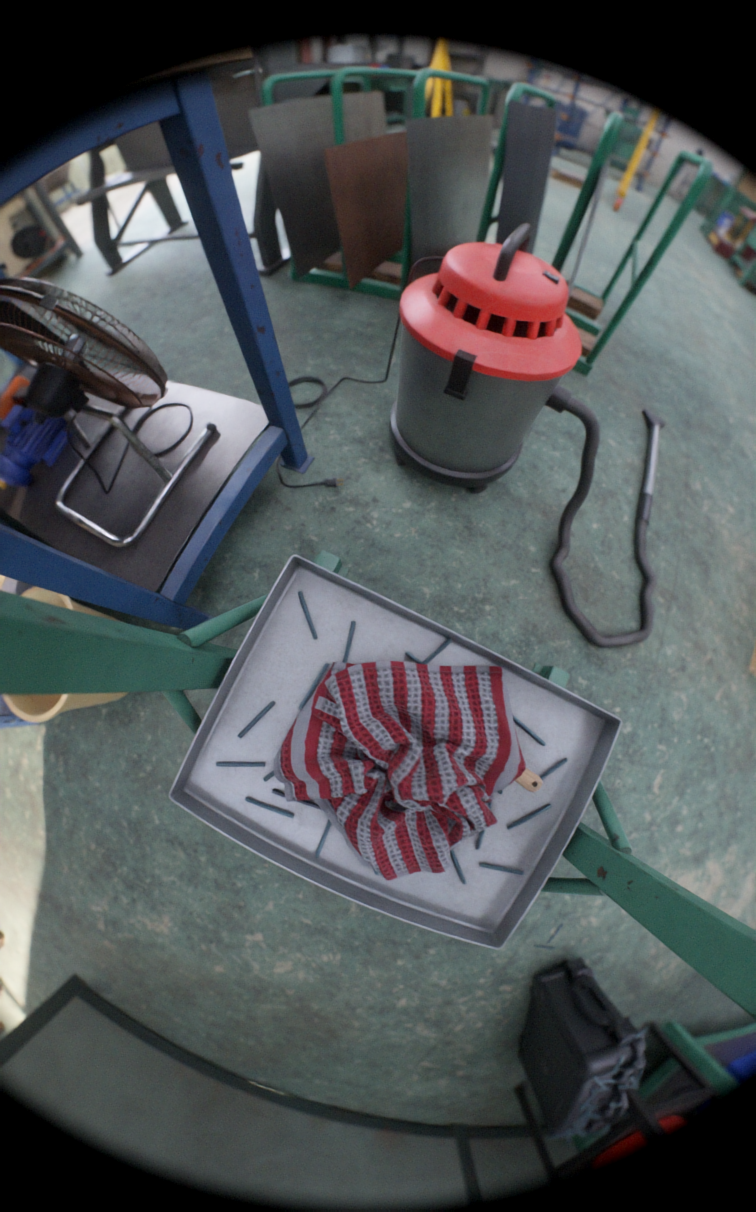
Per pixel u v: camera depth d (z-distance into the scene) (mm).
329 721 414
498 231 558
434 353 453
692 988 549
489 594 789
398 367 913
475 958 634
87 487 666
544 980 563
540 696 434
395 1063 561
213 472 661
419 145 404
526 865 394
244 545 814
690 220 1666
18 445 579
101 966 607
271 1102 465
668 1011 537
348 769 387
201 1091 422
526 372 419
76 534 645
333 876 392
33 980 565
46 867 663
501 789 414
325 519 823
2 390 770
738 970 99
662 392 923
